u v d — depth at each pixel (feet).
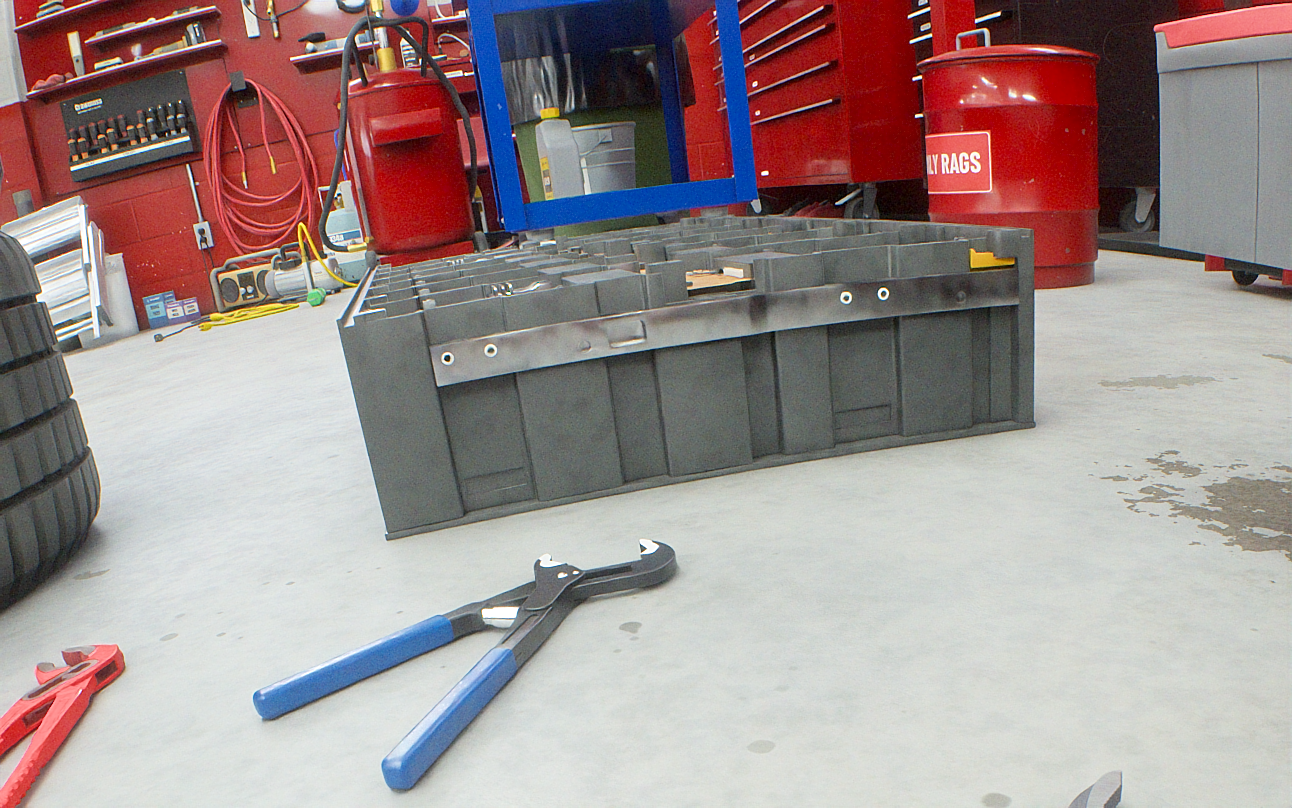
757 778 1.294
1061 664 1.464
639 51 7.637
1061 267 5.190
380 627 1.897
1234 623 1.524
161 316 13.789
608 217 5.917
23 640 2.169
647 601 1.840
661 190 5.882
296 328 8.647
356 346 2.133
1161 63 1.504
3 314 2.284
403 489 2.319
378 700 1.624
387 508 2.331
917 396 2.523
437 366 2.183
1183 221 1.601
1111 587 1.683
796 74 10.271
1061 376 3.185
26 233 12.700
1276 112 1.251
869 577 1.823
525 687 1.596
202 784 1.459
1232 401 2.767
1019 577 1.756
